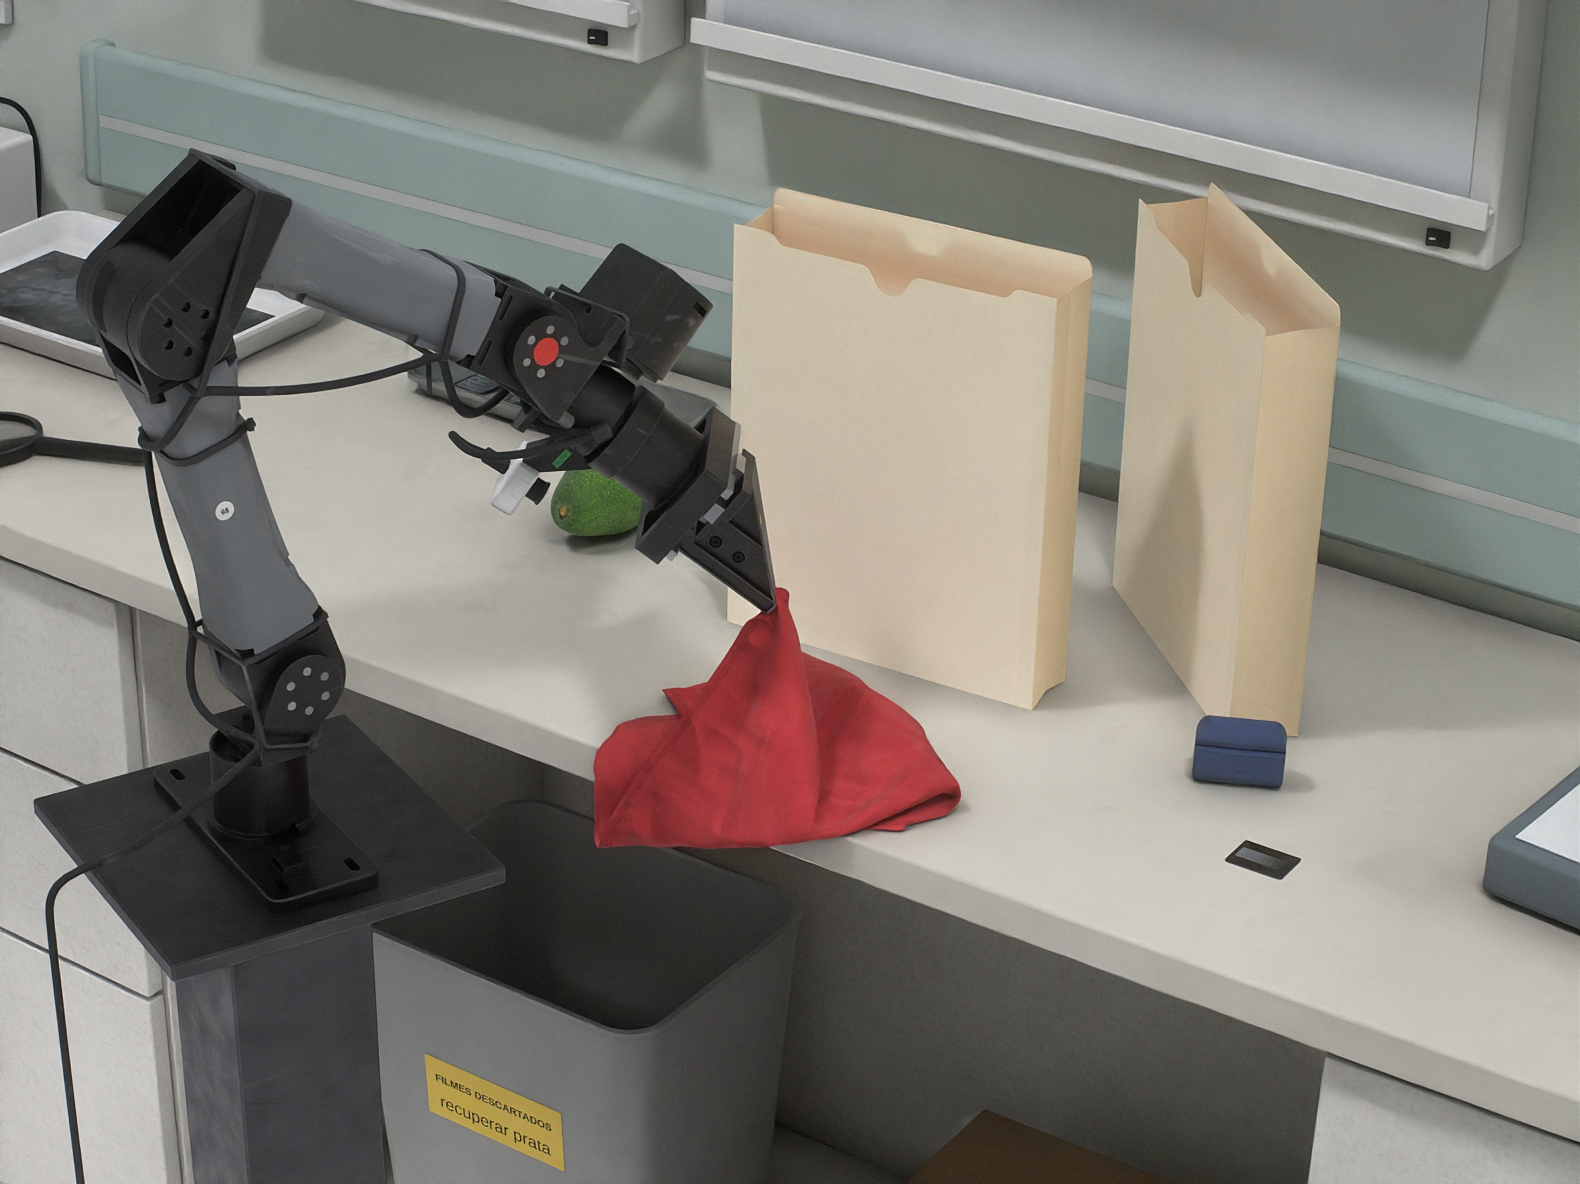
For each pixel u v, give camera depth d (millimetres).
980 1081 2825
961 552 2220
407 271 1933
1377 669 2307
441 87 2787
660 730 2197
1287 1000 1939
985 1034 2802
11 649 2530
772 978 2668
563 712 2223
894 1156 2918
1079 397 2179
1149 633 2343
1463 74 2178
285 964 2051
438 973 2613
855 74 2442
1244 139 2293
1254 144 2290
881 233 2215
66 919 2621
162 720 2511
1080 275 2149
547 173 2711
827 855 2104
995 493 2188
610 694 2247
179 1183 2696
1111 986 2703
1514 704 2266
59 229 2973
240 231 1833
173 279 1819
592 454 2090
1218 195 2269
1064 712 2241
